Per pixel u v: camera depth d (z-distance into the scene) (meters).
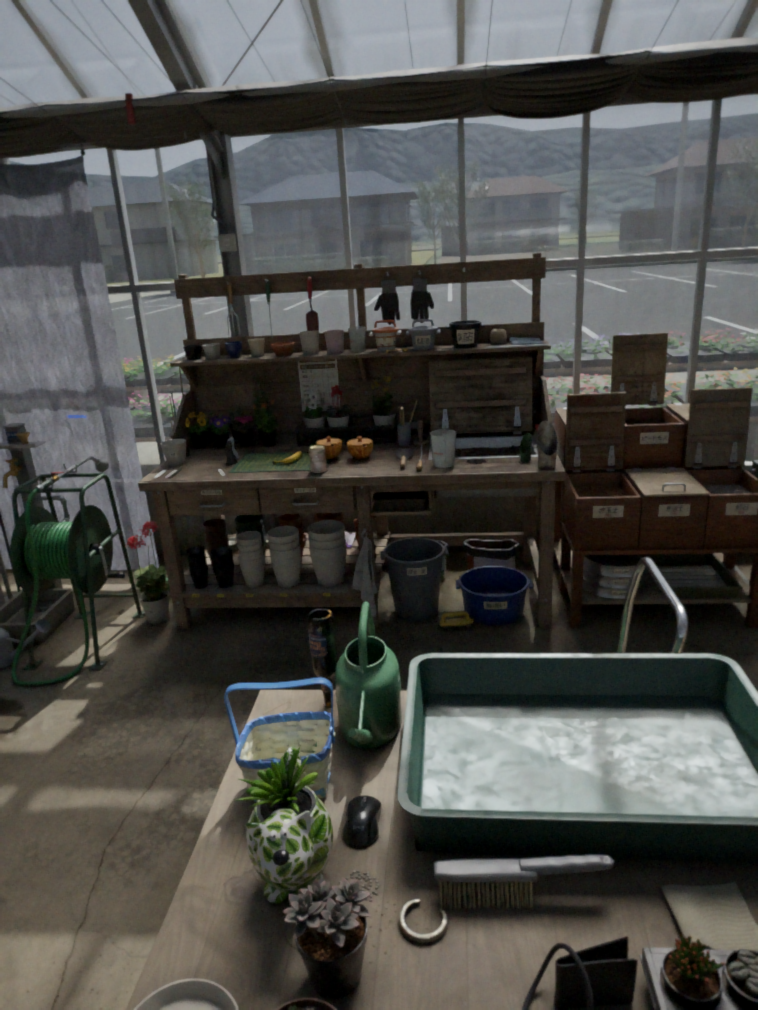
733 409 3.303
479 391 3.593
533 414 3.779
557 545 3.926
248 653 3.327
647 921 1.103
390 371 3.772
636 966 0.962
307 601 3.465
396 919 1.132
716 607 3.465
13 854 2.276
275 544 3.406
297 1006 0.944
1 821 2.415
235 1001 1.024
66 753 2.728
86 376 3.692
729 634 3.232
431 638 3.354
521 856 1.232
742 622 3.322
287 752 1.218
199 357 3.733
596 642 3.236
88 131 3.171
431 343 3.563
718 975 0.951
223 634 3.506
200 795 2.473
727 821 1.137
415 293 3.598
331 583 3.474
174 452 3.430
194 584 3.543
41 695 3.105
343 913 0.979
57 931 2.004
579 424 3.394
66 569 3.224
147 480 3.267
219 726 2.827
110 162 3.700
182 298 3.748
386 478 3.122
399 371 3.768
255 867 1.148
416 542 3.628
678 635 1.670
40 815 2.430
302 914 0.977
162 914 2.035
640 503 3.121
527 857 1.229
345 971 0.991
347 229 3.703
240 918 1.151
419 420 3.509
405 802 1.217
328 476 3.164
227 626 3.578
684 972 0.936
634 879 1.175
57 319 3.608
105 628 3.635
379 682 1.480
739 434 3.330
